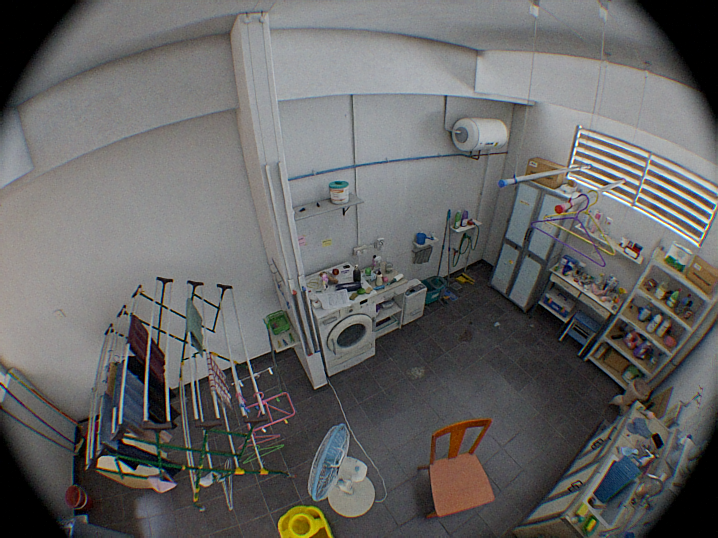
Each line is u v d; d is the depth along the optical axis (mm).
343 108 2000
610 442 1356
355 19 1171
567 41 976
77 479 1541
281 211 1511
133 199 1557
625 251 2103
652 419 1264
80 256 1490
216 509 1706
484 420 1568
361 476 1144
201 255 2063
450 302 3715
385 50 1593
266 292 2596
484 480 1556
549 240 2775
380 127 2252
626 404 1926
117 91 977
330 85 1583
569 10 577
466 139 2446
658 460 1000
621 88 1071
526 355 2902
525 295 3329
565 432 2079
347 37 1434
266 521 1678
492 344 3086
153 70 1028
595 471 1169
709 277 1232
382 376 2849
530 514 1472
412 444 2231
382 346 3176
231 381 2800
